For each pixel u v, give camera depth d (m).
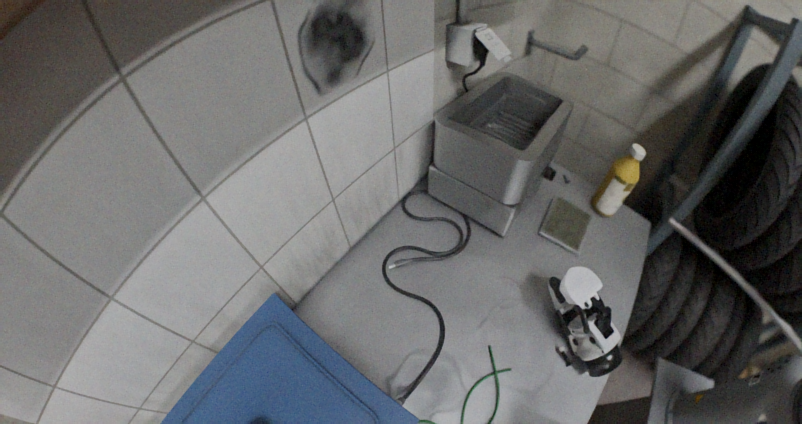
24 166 0.078
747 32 0.256
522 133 0.593
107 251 0.179
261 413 0.296
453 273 0.533
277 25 0.205
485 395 0.421
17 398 0.091
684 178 0.812
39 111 0.073
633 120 0.838
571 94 0.956
